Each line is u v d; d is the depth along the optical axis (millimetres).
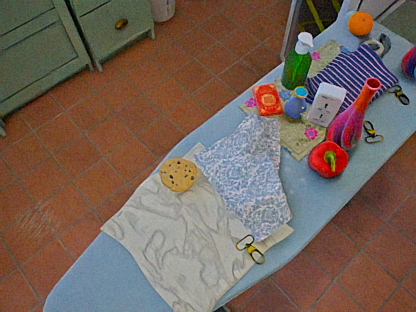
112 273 718
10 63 1703
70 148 1868
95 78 2097
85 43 1966
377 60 960
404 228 1648
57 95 2038
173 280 710
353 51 1005
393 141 862
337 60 977
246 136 842
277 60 2154
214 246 743
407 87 942
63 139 1895
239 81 2078
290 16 1863
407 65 909
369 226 1654
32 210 1704
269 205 766
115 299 695
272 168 807
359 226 1654
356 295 1510
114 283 709
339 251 1599
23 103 1987
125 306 689
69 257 1596
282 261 728
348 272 1555
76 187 1761
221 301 692
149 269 721
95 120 1953
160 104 2002
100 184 1767
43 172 1802
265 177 801
